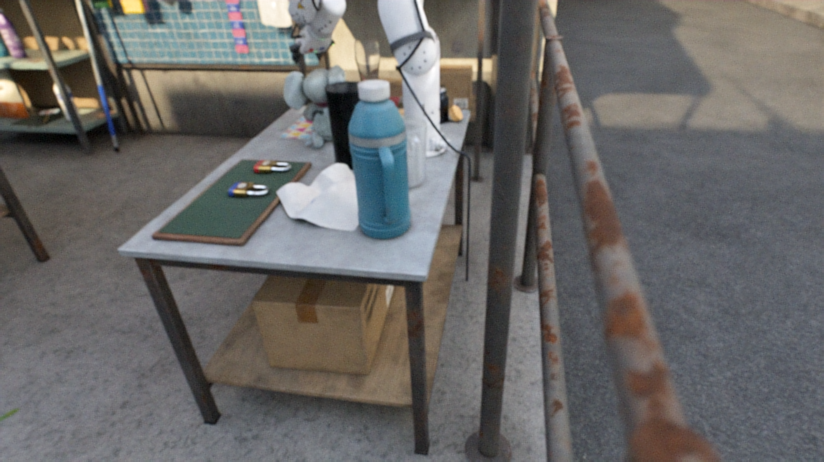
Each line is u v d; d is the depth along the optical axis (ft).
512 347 4.757
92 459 3.874
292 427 4.069
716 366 4.474
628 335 1.174
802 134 9.052
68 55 8.976
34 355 4.870
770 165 7.995
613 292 1.321
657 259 5.912
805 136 8.967
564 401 2.511
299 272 3.032
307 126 4.940
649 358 1.105
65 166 8.906
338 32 8.446
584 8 22.736
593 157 2.059
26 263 6.267
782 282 5.458
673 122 9.822
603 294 1.348
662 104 10.785
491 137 8.831
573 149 2.182
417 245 3.049
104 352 4.877
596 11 21.885
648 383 1.046
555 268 5.831
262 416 4.171
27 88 10.097
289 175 3.882
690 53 14.657
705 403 4.137
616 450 3.799
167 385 4.493
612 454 3.771
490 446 3.679
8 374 4.665
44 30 9.334
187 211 3.428
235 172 3.962
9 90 9.383
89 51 8.667
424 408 3.511
